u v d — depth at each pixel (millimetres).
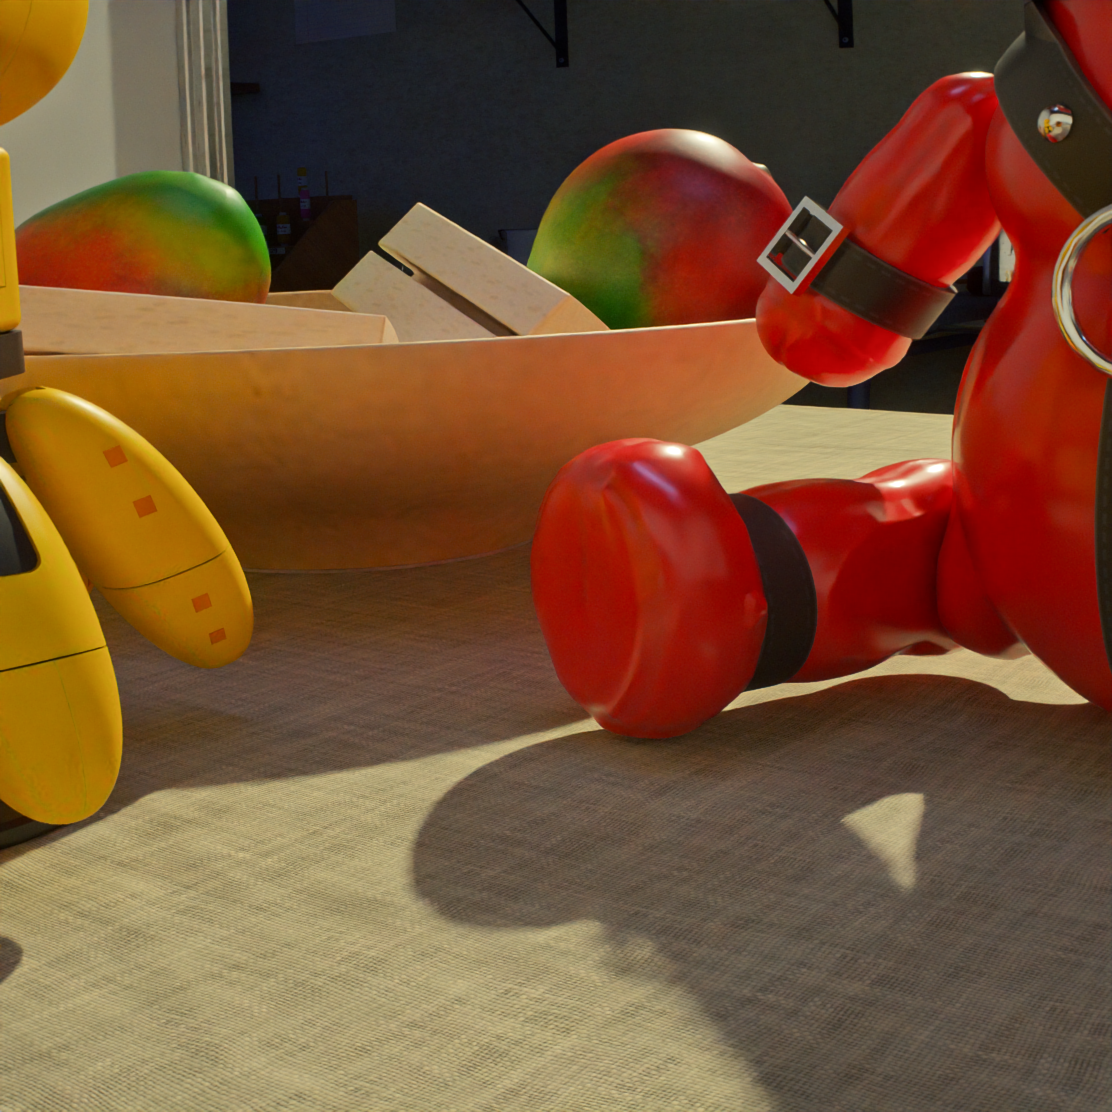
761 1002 181
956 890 209
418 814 243
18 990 186
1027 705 285
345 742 277
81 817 207
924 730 274
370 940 200
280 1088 164
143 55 827
